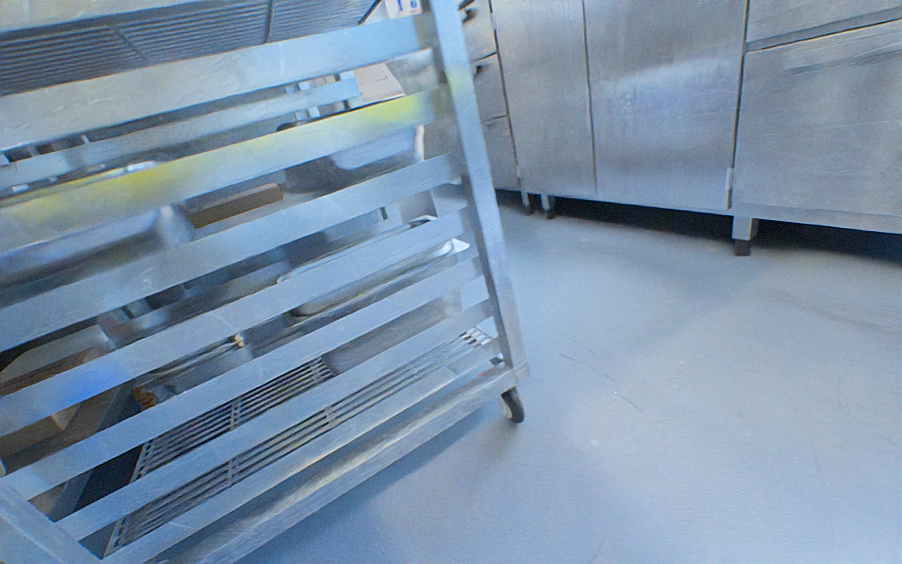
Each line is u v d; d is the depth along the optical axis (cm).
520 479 59.7
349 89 77.2
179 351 40.4
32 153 90.4
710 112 84.5
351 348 60.9
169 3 32.0
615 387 71.0
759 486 49.9
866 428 52.8
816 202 75.1
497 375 61.0
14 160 95.6
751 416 58.9
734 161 85.6
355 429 54.1
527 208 172.8
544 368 80.7
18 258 35.5
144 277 37.0
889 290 74.5
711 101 83.4
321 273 45.0
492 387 60.4
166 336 39.4
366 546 56.6
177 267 38.0
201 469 45.4
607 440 61.7
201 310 75.8
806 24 65.9
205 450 44.9
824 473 49.3
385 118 43.1
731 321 78.4
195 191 36.8
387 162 47.6
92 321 112.9
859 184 68.6
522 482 59.1
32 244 32.5
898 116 61.3
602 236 132.0
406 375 61.1
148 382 58.1
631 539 48.4
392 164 48.0
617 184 114.5
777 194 80.2
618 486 54.7
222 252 39.5
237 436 46.2
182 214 43.9
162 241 40.9
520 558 49.8
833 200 72.7
